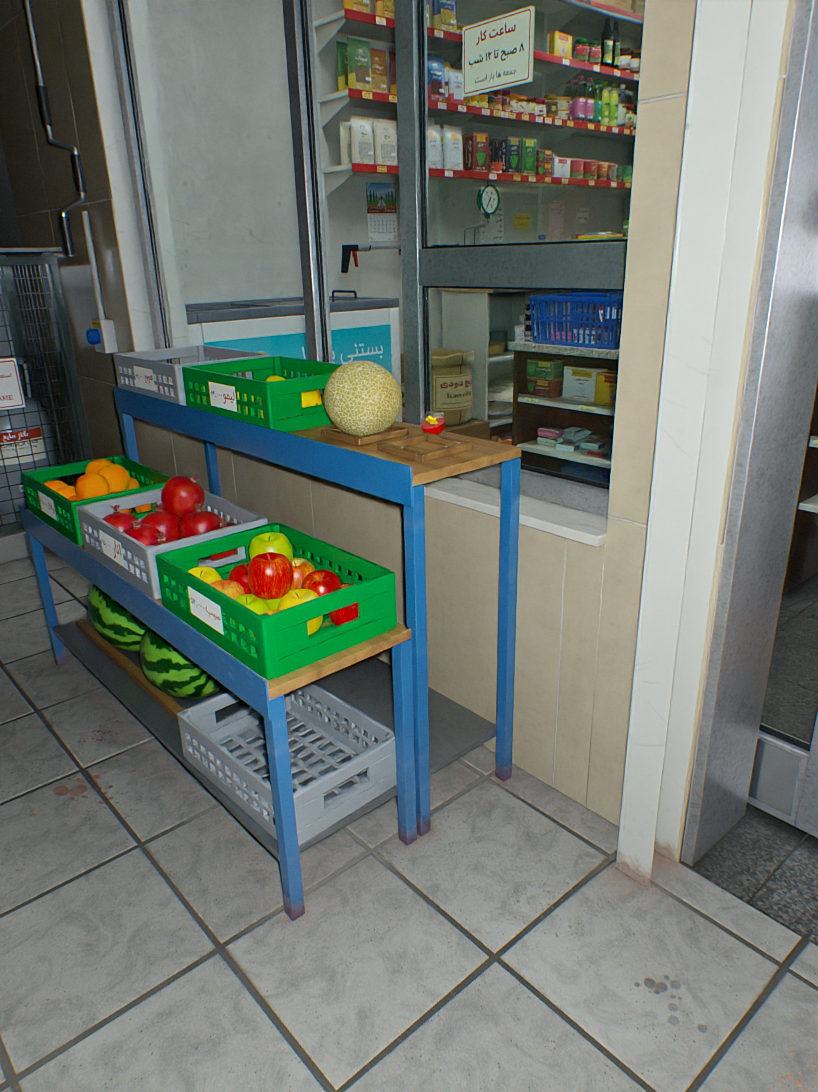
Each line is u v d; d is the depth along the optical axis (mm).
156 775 1610
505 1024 1071
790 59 904
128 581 1467
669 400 1029
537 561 1410
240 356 1944
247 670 1112
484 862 1356
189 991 1132
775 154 941
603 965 1154
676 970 1143
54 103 2520
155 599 1384
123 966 1175
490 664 1586
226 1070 1020
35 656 2111
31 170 2834
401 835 1402
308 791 1229
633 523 1230
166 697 1645
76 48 2294
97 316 2716
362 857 1378
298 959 1178
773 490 1150
